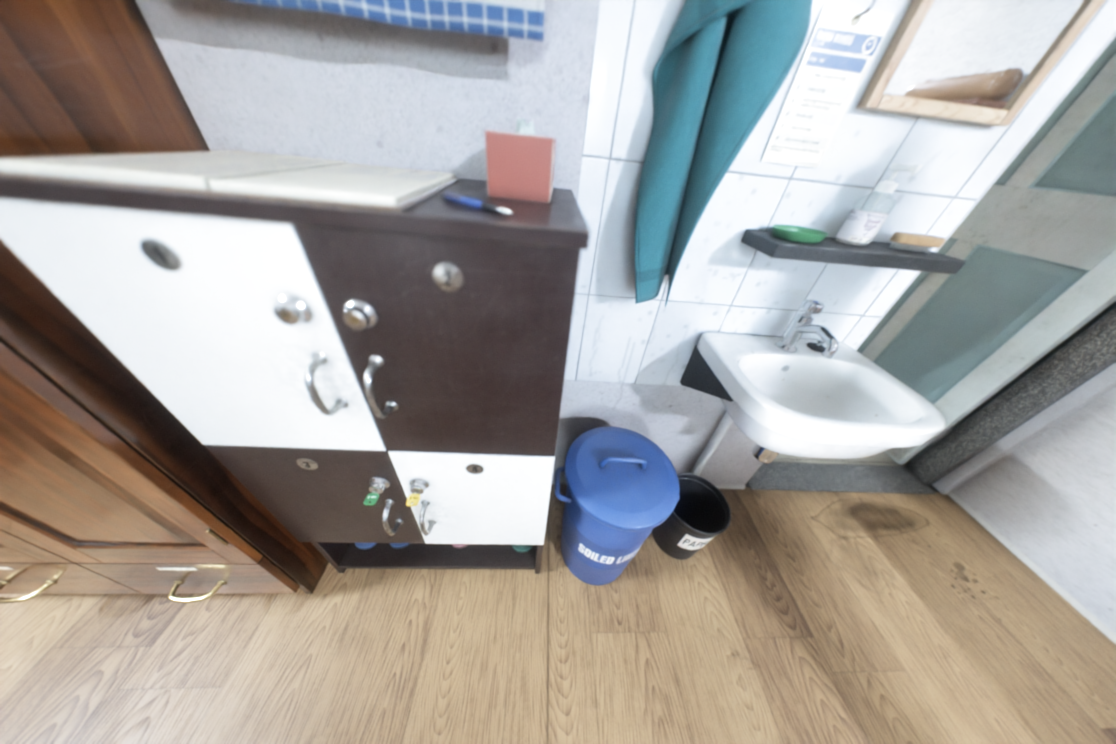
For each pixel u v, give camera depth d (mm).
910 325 1591
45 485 539
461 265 378
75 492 555
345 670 833
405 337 439
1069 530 1159
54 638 831
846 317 873
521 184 470
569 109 579
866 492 1461
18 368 394
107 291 386
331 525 771
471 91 559
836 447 661
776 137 608
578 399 1046
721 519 1065
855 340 923
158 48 513
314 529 781
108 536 659
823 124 597
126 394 497
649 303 829
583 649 913
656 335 893
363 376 481
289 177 388
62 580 788
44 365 413
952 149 633
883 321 1712
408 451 602
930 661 966
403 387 497
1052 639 1045
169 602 912
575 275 390
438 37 517
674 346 919
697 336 899
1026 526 1260
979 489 1398
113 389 482
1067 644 1037
